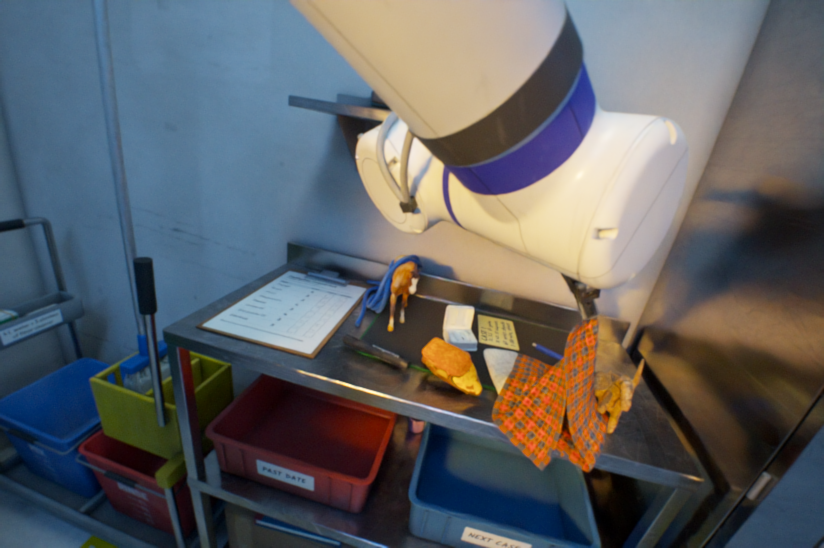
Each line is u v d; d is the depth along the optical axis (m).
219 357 0.570
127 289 1.113
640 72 0.652
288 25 0.746
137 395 0.769
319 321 0.682
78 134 0.948
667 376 0.650
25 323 0.892
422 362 0.603
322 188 0.861
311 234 0.910
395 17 0.104
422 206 0.275
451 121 0.140
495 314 0.858
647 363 0.730
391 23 0.106
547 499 0.814
